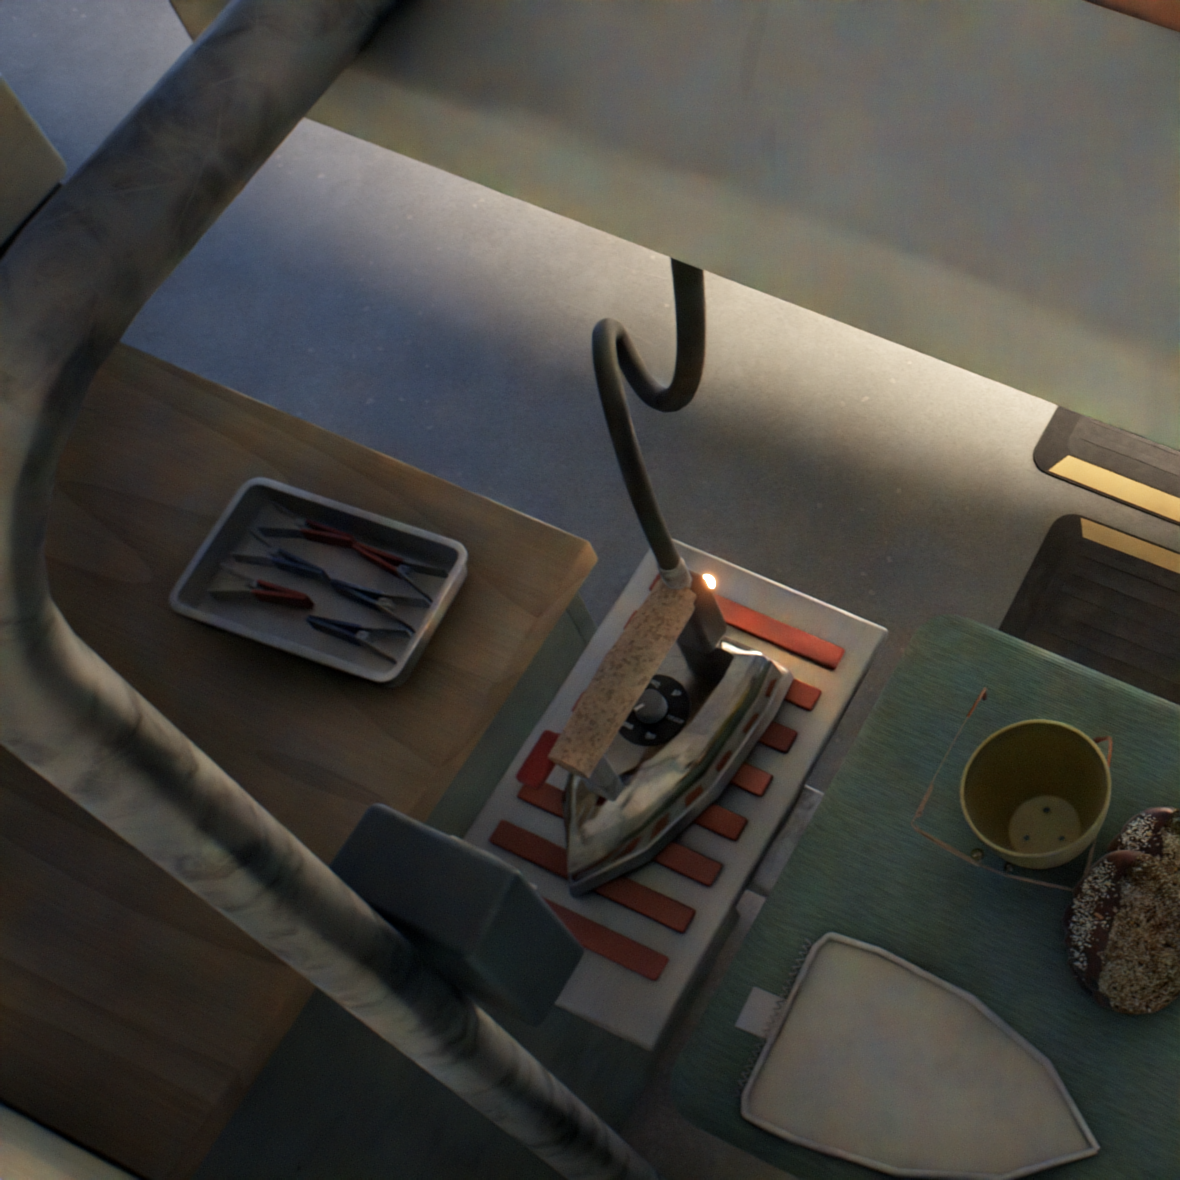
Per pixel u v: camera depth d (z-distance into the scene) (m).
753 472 2.592
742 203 0.518
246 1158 1.430
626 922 1.391
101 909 1.407
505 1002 0.810
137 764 0.555
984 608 2.482
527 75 0.540
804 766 1.449
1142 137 0.524
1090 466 2.573
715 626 1.412
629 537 2.546
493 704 1.500
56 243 0.476
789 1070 1.316
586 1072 2.003
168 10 3.042
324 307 2.745
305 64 0.518
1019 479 2.577
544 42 0.546
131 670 1.503
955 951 1.357
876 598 2.492
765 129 0.528
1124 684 1.461
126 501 1.581
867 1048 1.322
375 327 2.725
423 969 0.771
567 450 2.616
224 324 2.734
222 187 0.503
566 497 2.578
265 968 1.382
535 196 0.562
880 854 1.394
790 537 2.540
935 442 2.609
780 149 0.525
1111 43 0.541
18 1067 1.351
